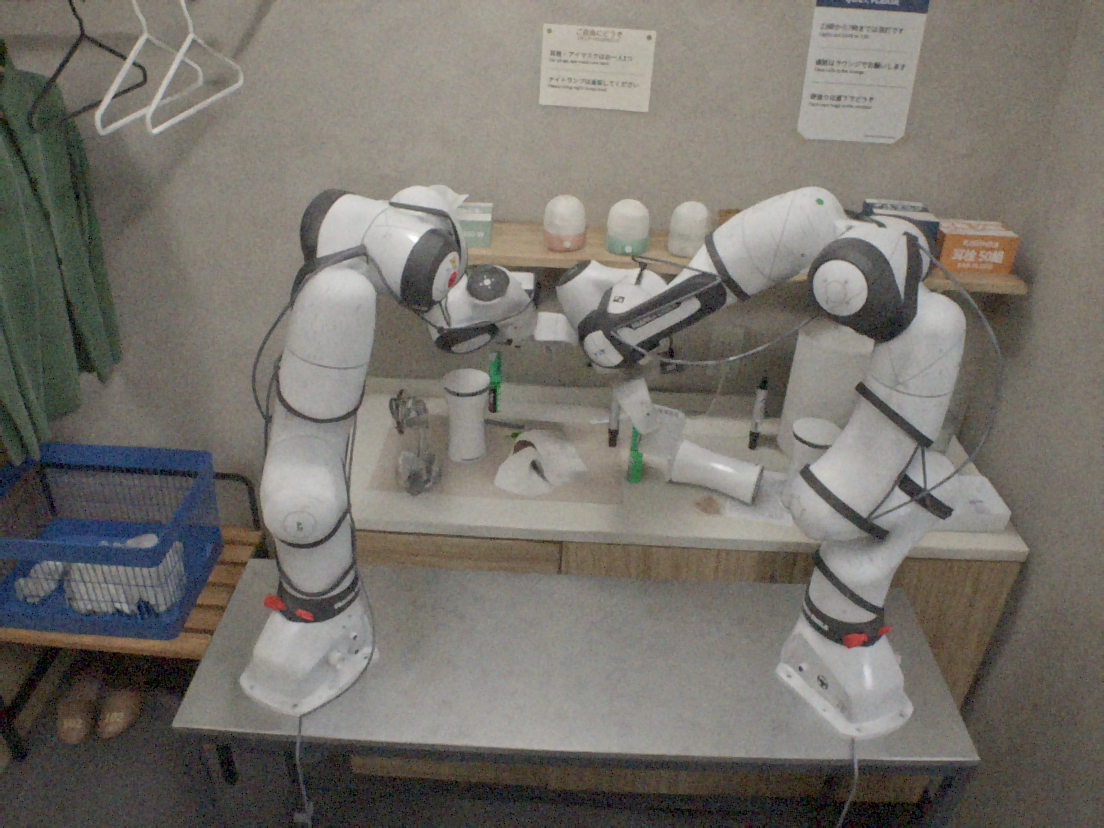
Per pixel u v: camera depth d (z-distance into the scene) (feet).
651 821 6.590
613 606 4.843
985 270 5.402
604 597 4.903
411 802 6.657
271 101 5.529
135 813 6.419
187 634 6.108
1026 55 5.178
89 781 6.630
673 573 5.402
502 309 4.802
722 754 4.001
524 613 4.770
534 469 5.672
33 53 5.410
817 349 5.555
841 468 3.747
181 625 6.123
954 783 4.085
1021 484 5.585
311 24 5.281
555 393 6.479
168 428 6.847
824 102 5.383
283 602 4.187
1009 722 5.503
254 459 6.962
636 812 6.655
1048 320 5.354
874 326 3.409
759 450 6.073
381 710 4.153
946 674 5.773
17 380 5.093
